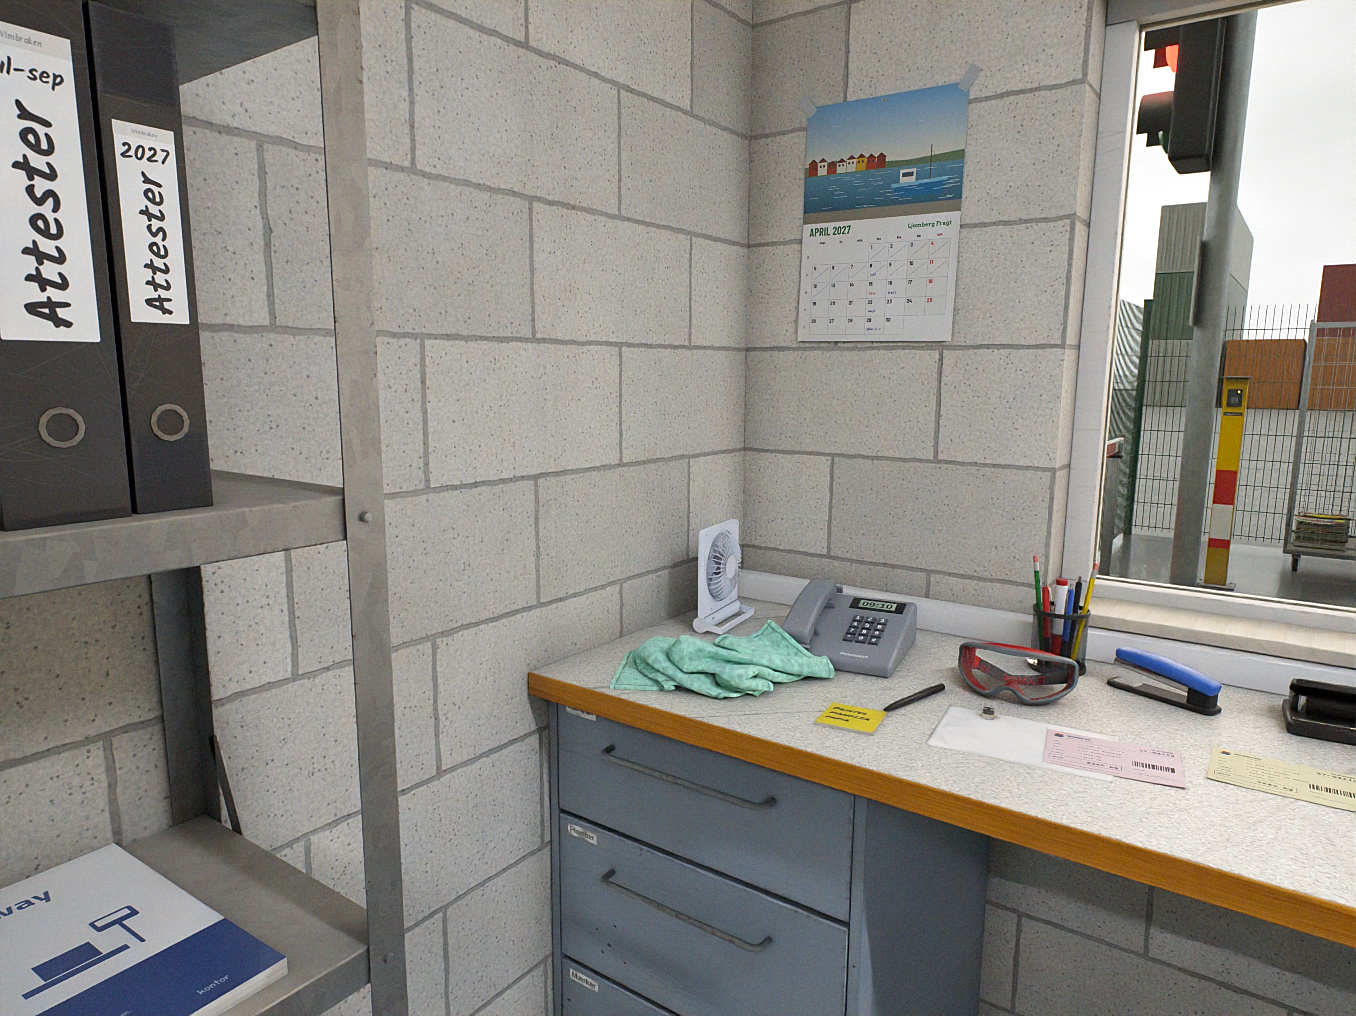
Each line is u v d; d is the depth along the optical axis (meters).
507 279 1.234
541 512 1.336
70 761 0.848
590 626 1.457
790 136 1.649
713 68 1.579
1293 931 1.337
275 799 1.026
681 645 1.283
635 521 1.527
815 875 1.135
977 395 1.508
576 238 1.338
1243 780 1.000
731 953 1.234
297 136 0.968
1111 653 1.392
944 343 1.530
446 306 1.154
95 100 0.543
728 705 1.214
